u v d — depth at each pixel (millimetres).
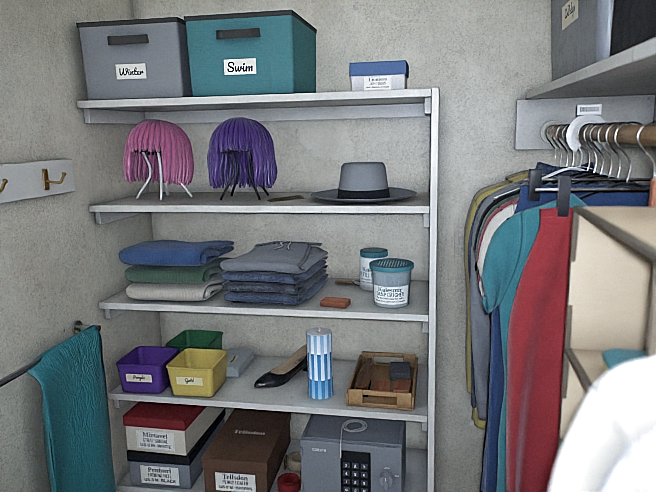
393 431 1763
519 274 1088
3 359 1372
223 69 1543
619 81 1116
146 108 1735
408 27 1763
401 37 1773
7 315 1382
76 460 1531
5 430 1384
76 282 1639
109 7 1784
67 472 1499
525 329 974
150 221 2048
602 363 746
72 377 1501
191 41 1543
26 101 1435
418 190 1854
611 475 361
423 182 1846
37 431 1492
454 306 1906
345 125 1858
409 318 1563
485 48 1733
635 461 347
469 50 1742
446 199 1842
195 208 1623
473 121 1780
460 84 1766
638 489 346
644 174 1716
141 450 1833
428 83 1783
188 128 1963
